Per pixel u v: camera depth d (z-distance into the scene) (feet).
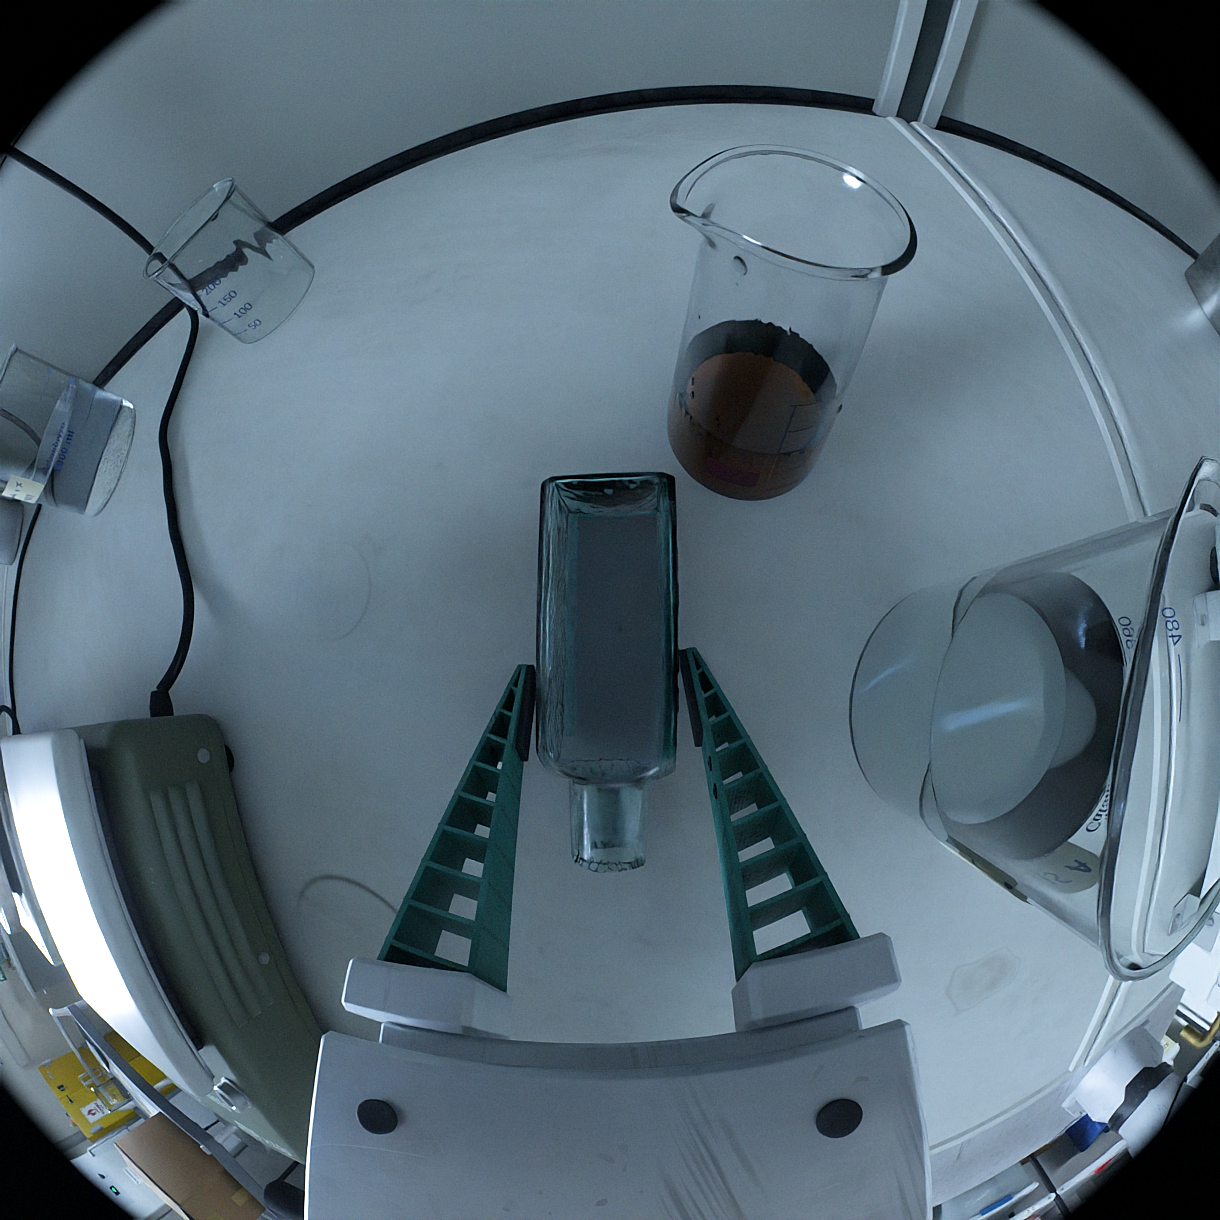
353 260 0.681
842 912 0.224
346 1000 0.196
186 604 0.633
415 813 0.575
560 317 0.599
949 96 0.402
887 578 0.513
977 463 0.500
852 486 0.526
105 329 0.676
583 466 0.576
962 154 0.515
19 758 0.315
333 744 0.600
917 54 0.307
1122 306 0.437
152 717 0.479
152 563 0.702
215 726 0.576
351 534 0.618
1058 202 0.465
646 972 0.516
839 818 0.500
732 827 0.292
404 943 0.252
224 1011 0.373
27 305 0.360
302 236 0.726
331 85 0.395
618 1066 0.175
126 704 0.697
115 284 0.566
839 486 0.529
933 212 0.525
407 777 0.580
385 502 0.613
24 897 0.413
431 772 0.575
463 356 0.616
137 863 0.367
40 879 0.306
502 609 0.577
